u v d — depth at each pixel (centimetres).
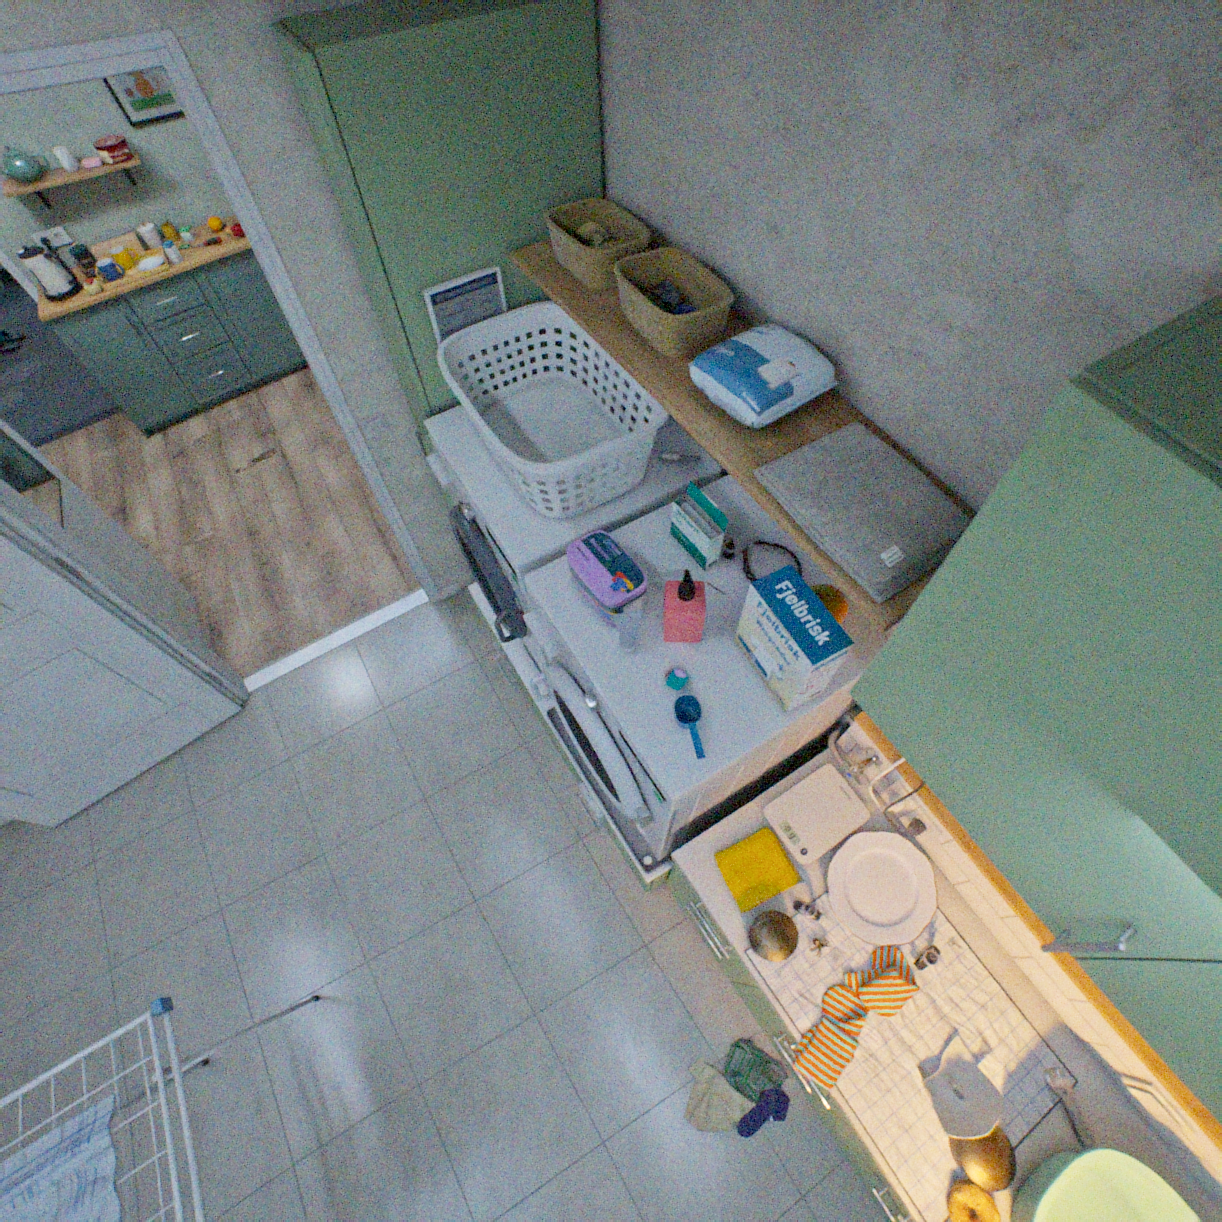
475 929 213.9
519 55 115.3
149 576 250.0
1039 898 79.0
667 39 105.8
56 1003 198.8
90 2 98.5
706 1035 194.3
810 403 114.9
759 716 122.9
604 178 147.9
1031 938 118.1
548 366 184.1
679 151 119.5
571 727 176.2
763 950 127.0
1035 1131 111.5
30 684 183.4
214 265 307.4
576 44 119.0
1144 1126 111.5
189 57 109.0
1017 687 66.5
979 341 85.1
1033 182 68.0
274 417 361.1
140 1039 121.8
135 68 106.0
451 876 223.9
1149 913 62.7
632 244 128.5
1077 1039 119.0
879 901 135.7
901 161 81.0
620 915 216.1
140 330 309.5
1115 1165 102.2
